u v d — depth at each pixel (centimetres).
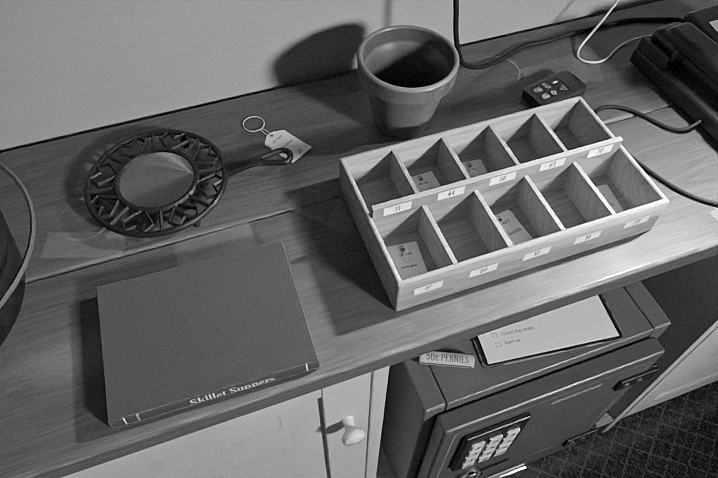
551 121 72.3
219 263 60.8
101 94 72.1
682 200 68.5
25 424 53.1
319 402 66.5
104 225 63.4
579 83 77.7
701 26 77.6
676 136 74.4
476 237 64.6
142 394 52.9
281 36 74.5
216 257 61.3
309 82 79.6
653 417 145.8
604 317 94.2
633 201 66.6
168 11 67.0
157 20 67.3
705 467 139.1
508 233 64.7
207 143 70.3
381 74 73.1
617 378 95.9
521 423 92.4
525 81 80.1
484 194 64.2
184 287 59.2
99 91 71.7
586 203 65.0
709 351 116.8
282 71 78.7
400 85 75.2
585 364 92.1
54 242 64.3
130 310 57.7
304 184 69.3
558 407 97.3
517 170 62.8
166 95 75.4
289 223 66.1
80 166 70.6
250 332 56.4
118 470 61.8
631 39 84.6
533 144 71.9
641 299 96.7
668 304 107.9
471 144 70.3
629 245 64.8
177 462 65.7
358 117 75.8
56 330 58.4
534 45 84.1
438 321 59.3
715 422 145.2
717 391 149.7
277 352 55.3
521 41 85.0
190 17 68.4
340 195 68.7
